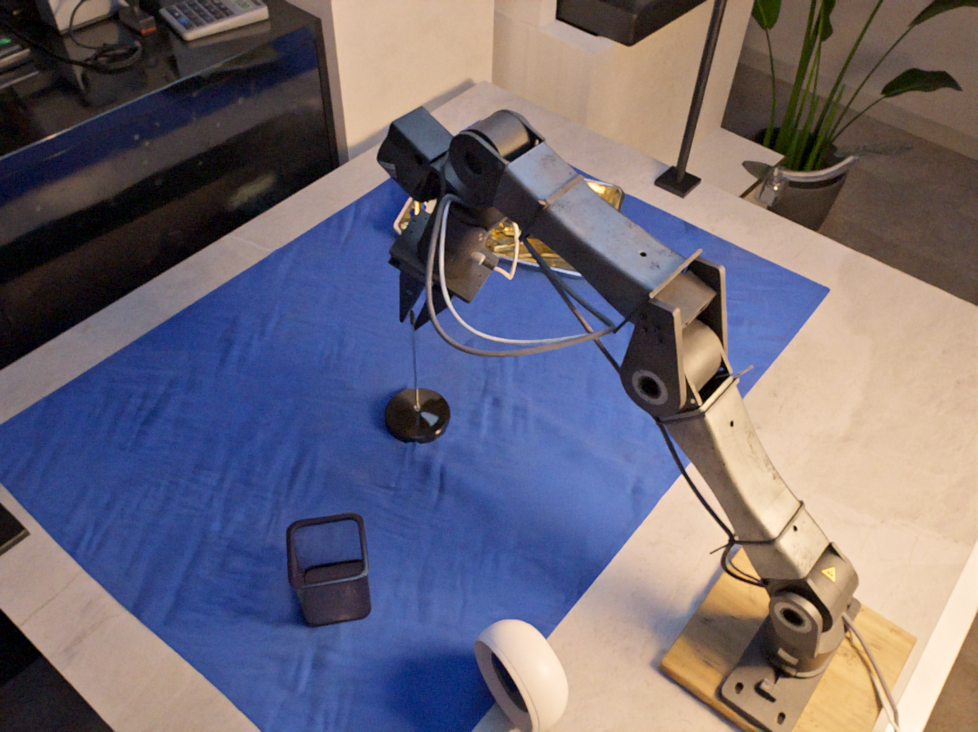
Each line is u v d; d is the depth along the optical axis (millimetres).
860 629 910
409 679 872
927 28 2843
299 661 879
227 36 1327
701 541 994
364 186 1416
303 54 1390
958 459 1089
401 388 1128
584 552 977
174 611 910
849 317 1255
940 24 2810
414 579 946
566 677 880
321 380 1132
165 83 1230
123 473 1022
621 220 729
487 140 735
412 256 884
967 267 2584
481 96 1616
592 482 1041
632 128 1885
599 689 874
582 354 1182
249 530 978
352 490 1016
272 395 1111
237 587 931
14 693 1632
